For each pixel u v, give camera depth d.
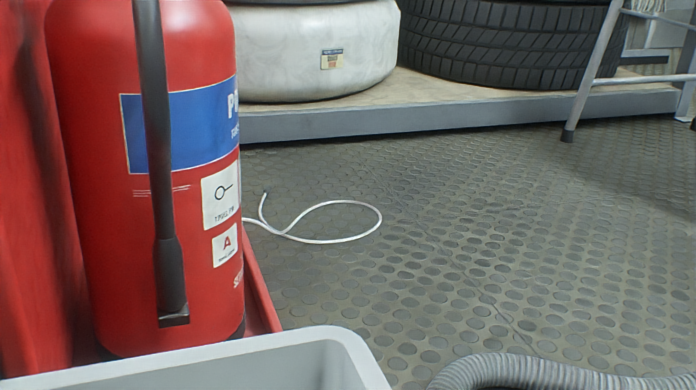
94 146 0.504
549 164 1.261
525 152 1.317
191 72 0.494
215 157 0.542
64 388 0.366
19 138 0.466
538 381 0.642
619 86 1.551
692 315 0.803
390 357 0.700
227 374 0.402
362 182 1.134
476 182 1.160
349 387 0.408
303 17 1.189
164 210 0.502
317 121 1.257
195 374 0.393
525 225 1.011
